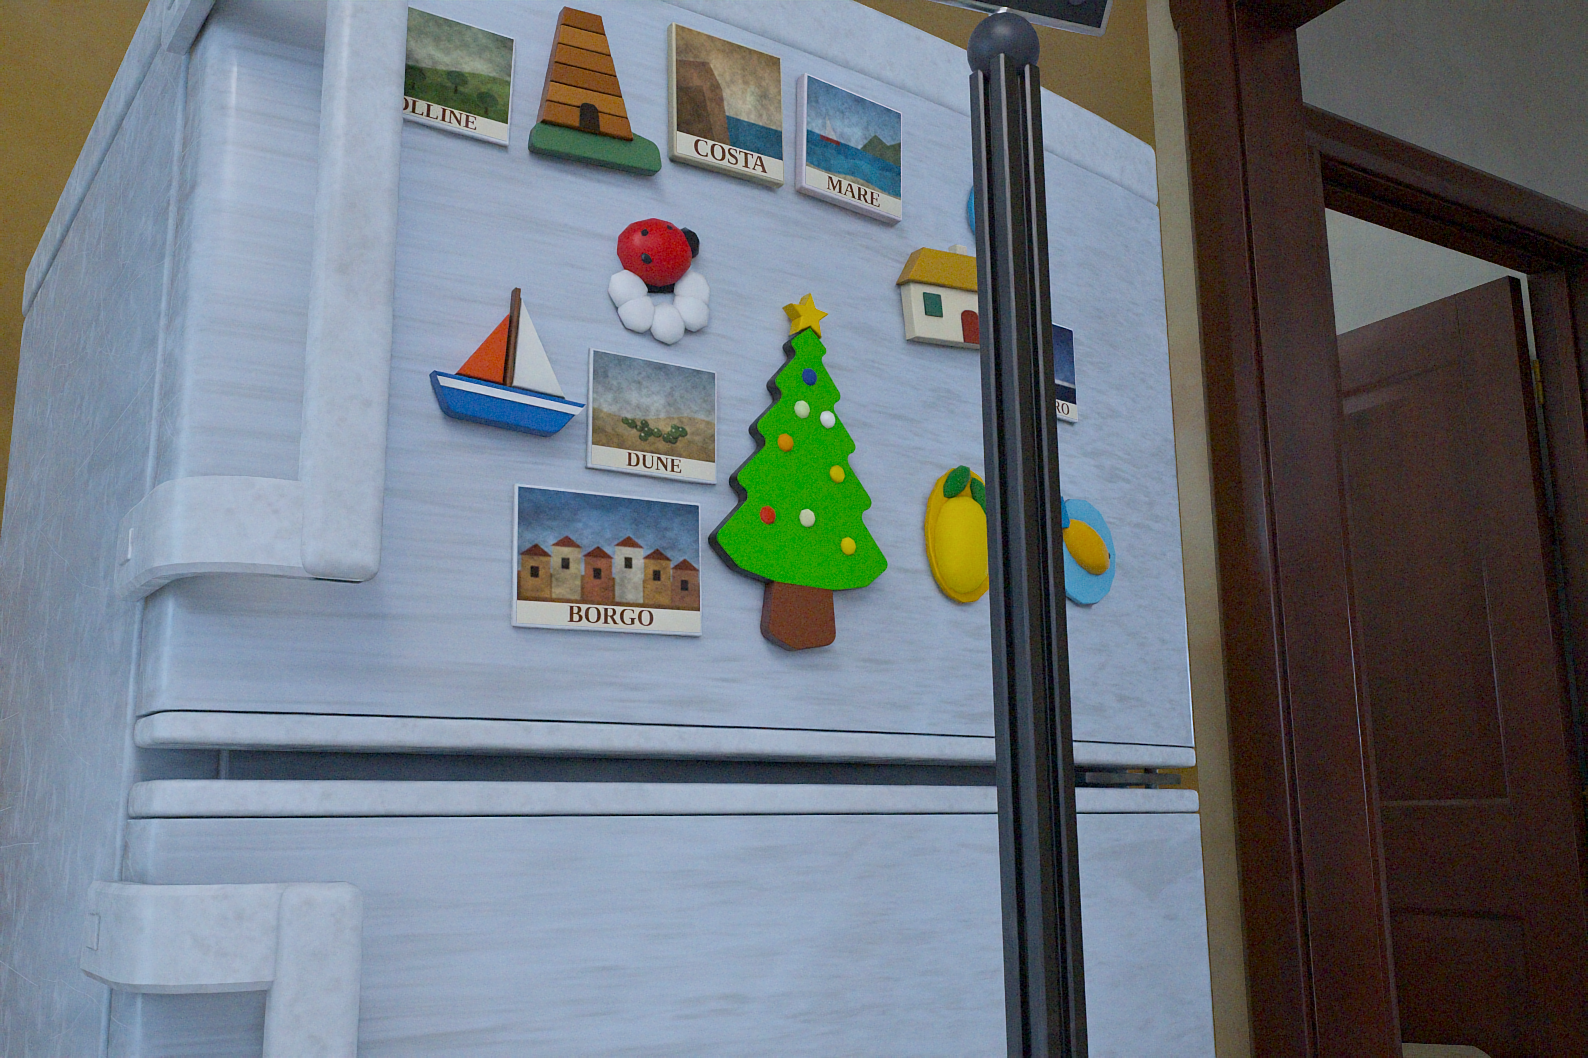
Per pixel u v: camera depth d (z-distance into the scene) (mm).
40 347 912
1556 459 2723
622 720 593
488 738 562
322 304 509
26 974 684
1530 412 2750
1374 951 1607
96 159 786
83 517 693
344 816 535
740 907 609
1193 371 1782
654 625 604
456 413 568
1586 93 2817
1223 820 1673
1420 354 2948
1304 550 1667
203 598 519
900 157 731
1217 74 1778
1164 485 853
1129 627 803
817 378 669
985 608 727
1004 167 517
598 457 604
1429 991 2797
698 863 602
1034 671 480
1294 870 1571
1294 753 1597
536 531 582
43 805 698
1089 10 549
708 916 600
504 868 556
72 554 709
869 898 650
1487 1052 2683
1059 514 499
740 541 628
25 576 849
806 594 644
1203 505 1747
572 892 569
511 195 609
